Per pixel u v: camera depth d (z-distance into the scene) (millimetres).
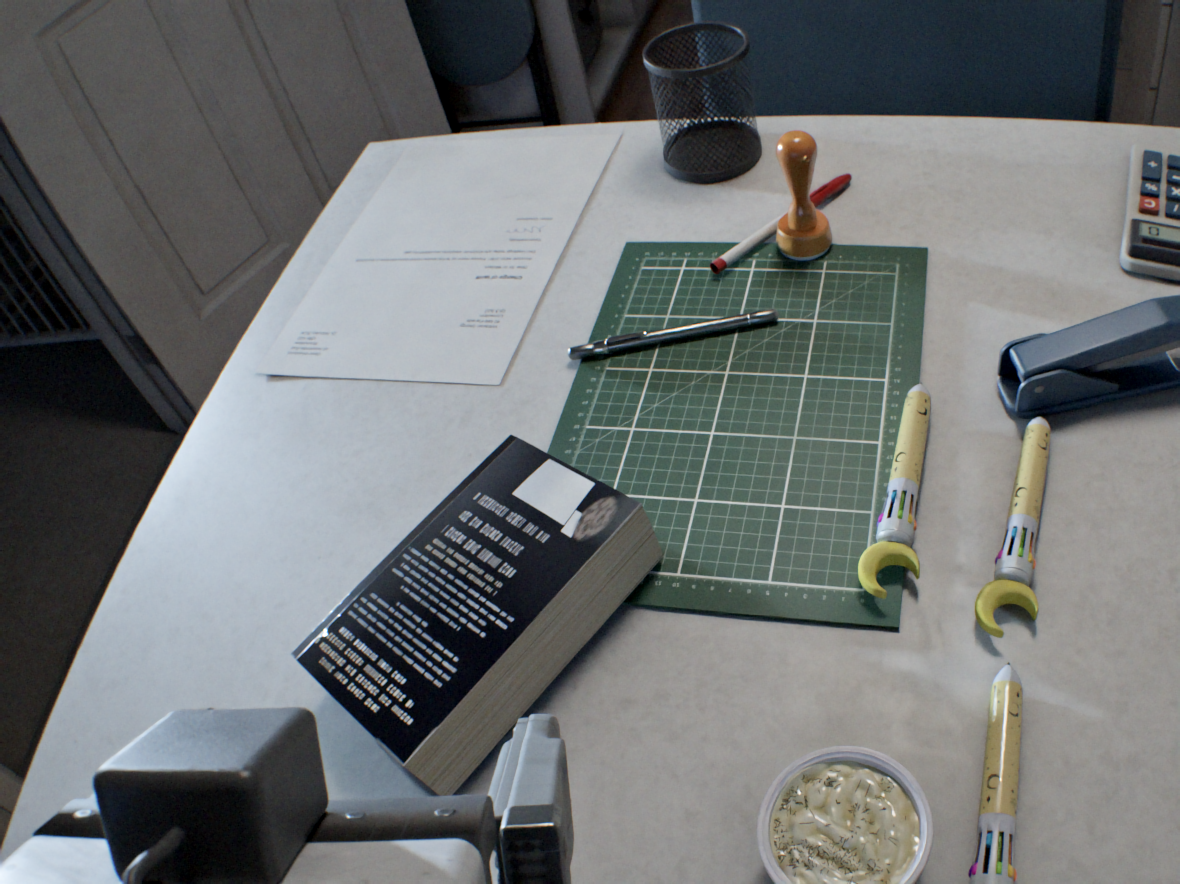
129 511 1624
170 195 1404
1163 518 500
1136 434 535
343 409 626
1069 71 768
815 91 867
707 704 471
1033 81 788
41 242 1308
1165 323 512
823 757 409
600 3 2227
